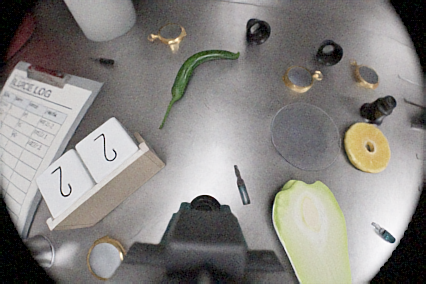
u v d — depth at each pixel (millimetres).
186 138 264
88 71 308
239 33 344
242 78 304
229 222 89
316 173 247
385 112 249
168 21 355
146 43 332
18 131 260
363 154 247
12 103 280
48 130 261
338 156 256
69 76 295
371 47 342
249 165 250
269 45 333
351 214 226
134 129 268
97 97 288
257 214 227
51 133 259
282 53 326
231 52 304
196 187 239
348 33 355
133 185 216
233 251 69
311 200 204
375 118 265
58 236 211
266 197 235
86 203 163
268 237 217
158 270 79
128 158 177
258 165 250
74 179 166
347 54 331
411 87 308
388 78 313
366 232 216
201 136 265
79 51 327
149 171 221
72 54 325
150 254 91
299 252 179
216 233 77
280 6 368
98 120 273
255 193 237
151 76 304
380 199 232
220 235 76
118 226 219
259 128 271
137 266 79
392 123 277
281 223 193
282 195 207
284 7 368
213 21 356
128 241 213
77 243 209
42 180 165
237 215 227
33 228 212
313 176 245
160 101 286
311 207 200
